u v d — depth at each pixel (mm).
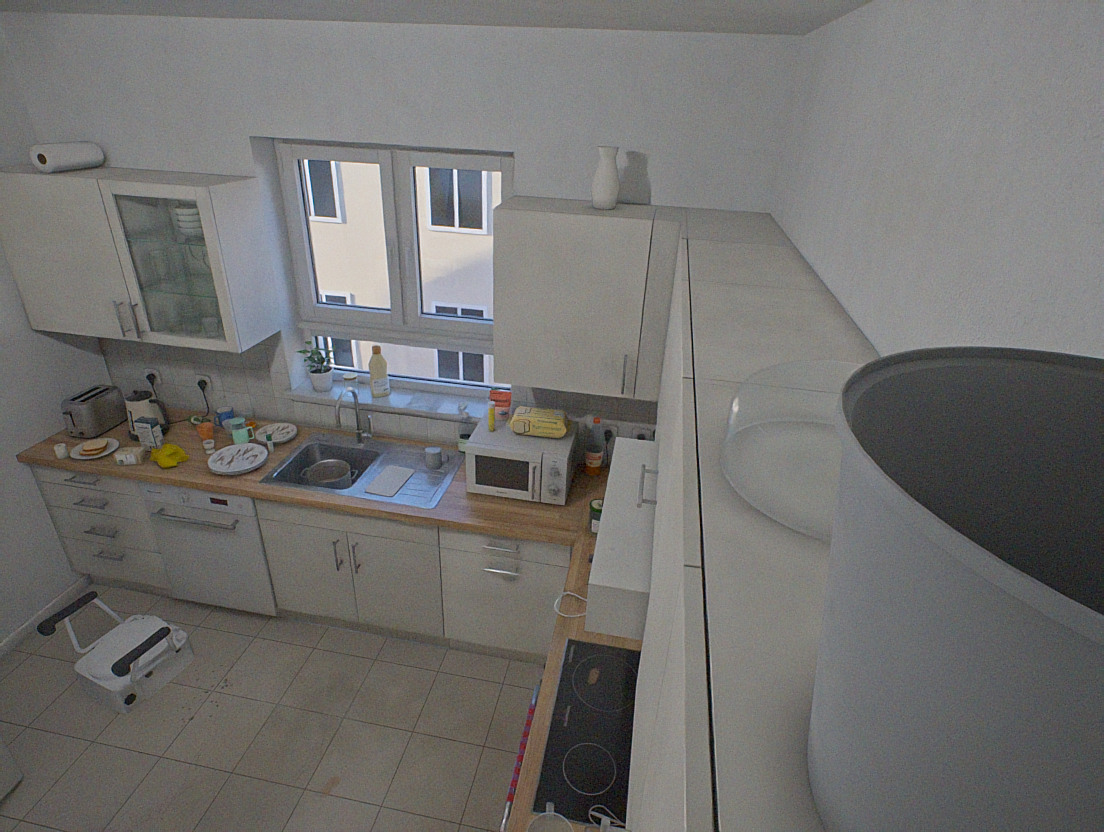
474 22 2254
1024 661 216
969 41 904
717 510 666
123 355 3366
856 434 358
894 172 1145
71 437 3143
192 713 2799
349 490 2827
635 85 2352
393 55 2461
